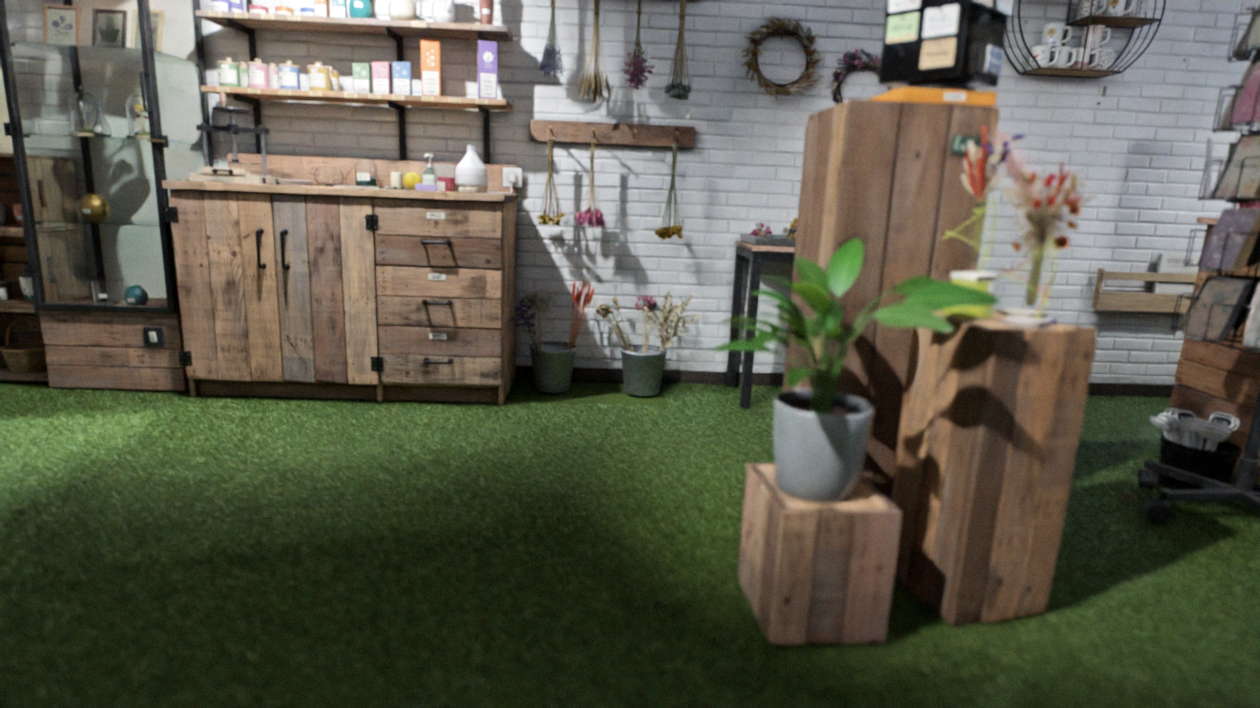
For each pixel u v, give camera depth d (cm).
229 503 201.0
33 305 301.6
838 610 144.8
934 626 156.3
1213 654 149.9
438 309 290.1
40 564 166.9
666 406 315.0
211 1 289.3
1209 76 330.1
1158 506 210.1
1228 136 336.2
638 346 338.3
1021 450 148.3
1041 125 332.0
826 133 177.6
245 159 319.5
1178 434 244.8
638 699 130.1
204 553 175.3
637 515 203.5
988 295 134.1
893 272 171.0
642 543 188.0
